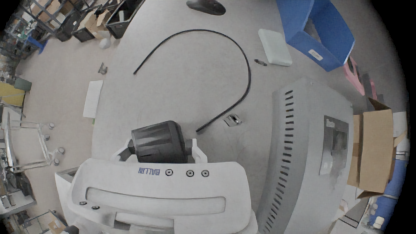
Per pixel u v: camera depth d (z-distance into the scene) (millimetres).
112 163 116
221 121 212
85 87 1200
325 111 120
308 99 120
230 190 101
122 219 66
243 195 97
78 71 1210
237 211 85
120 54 216
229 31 223
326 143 117
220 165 123
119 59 215
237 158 209
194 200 97
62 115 1173
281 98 186
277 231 124
